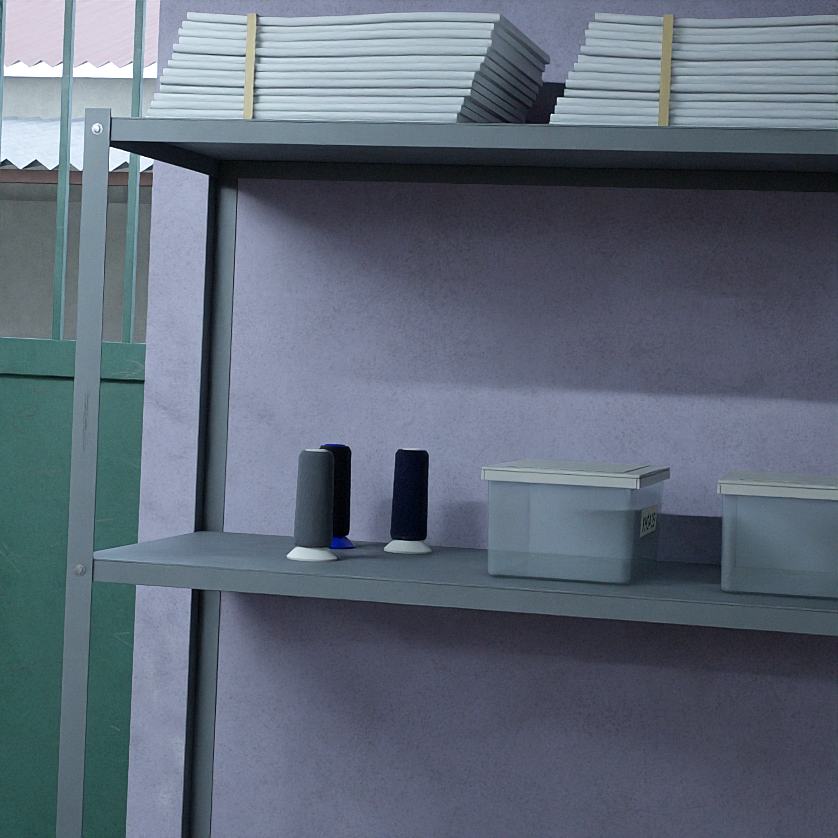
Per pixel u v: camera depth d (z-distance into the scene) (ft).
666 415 9.790
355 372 10.147
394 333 10.096
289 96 8.769
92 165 8.699
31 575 11.381
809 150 8.006
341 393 10.165
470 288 10.002
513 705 9.991
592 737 9.902
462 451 10.027
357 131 8.432
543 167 9.888
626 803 9.870
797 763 9.676
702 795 9.783
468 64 8.554
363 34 8.669
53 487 11.341
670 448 9.788
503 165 9.919
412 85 8.613
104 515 11.273
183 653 10.386
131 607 11.246
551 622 9.939
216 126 8.575
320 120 8.469
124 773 11.273
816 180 9.587
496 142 8.297
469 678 10.040
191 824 10.385
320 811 10.231
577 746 9.920
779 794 9.698
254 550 9.400
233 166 10.256
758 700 9.713
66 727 8.774
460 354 10.020
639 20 8.369
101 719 11.299
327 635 10.206
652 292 9.794
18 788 11.423
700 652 9.773
